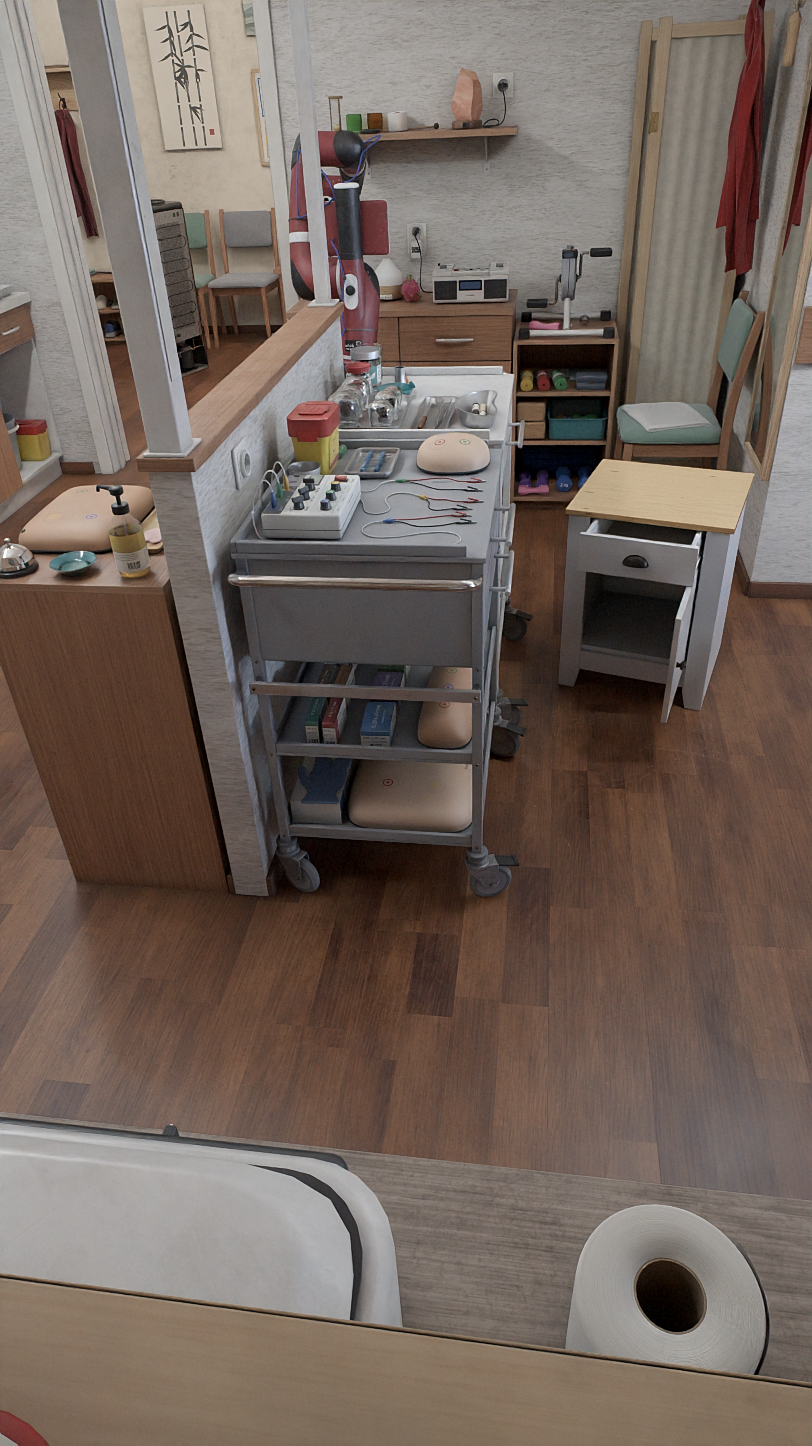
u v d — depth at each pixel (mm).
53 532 1842
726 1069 1725
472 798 1935
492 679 2414
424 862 2219
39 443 4421
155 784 1996
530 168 3627
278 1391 239
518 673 2906
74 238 4131
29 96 3731
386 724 1929
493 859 2059
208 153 6511
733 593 3285
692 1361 510
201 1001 1907
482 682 1765
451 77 3492
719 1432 228
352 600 1704
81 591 1735
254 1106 1704
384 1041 1808
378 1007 1876
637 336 3696
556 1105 1680
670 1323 593
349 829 2042
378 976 1941
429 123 3587
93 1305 258
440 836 2015
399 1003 1882
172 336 1474
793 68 2954
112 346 7009
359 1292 484
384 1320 482
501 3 3344
